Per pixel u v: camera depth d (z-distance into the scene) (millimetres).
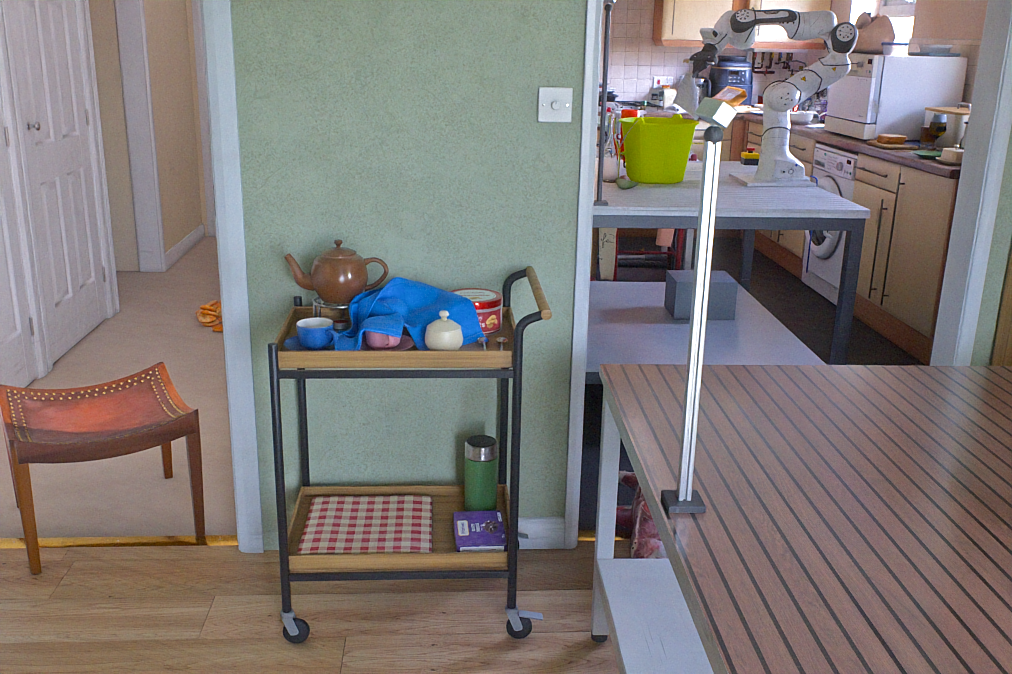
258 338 2574
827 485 1629
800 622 1244
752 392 2051
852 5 6569
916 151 4555
